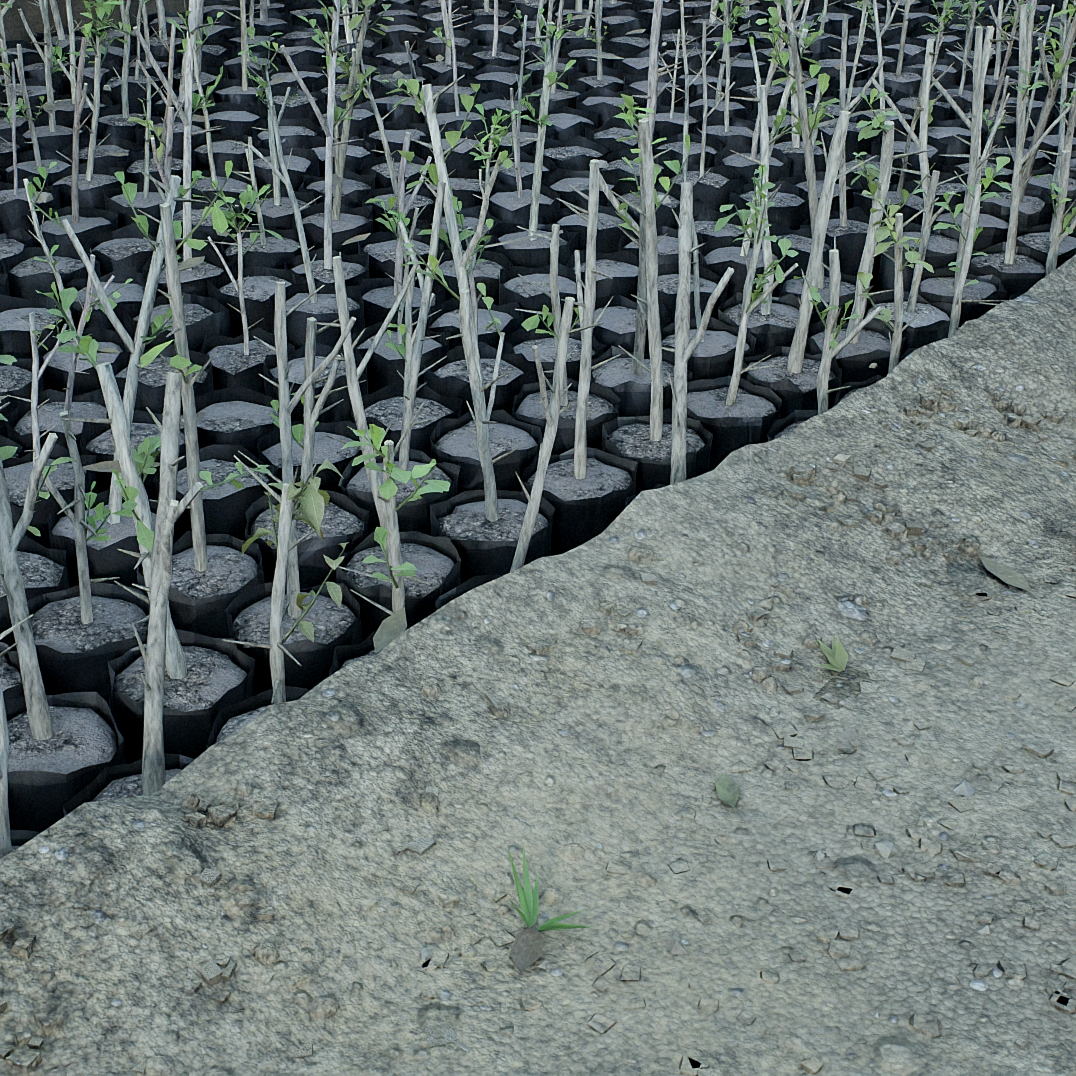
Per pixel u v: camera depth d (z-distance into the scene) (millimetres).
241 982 747
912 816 873
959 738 932
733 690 954
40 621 1141
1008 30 2693
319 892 790
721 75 2262
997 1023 750
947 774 904
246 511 1293
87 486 1310
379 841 821
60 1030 715
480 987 762
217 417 1428
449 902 799
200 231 1796
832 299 1360
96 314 1620
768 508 1091
